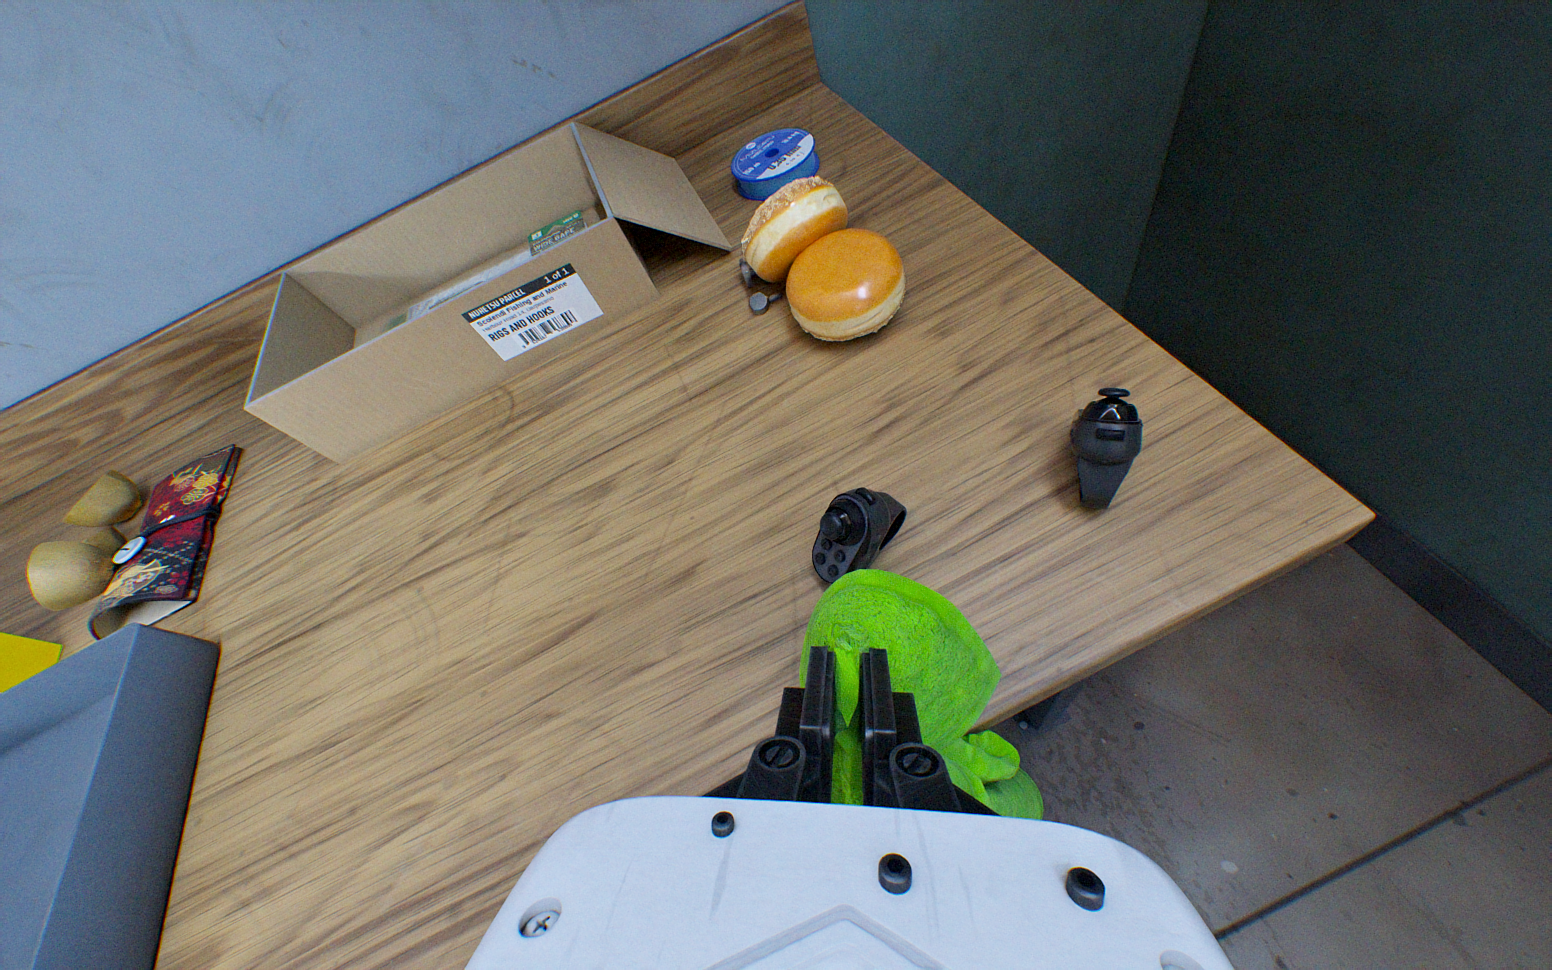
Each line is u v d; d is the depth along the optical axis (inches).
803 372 16.91
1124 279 47.24
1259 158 33.30
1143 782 36.41
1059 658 11.08
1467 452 30.66
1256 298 37.83
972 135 32.12
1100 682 39.96
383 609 16.48
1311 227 32.48
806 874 3.15
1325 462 38.97
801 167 21.74
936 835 3.40
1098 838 3.39
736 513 14.91
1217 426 12.65
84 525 21.55
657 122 24.90
